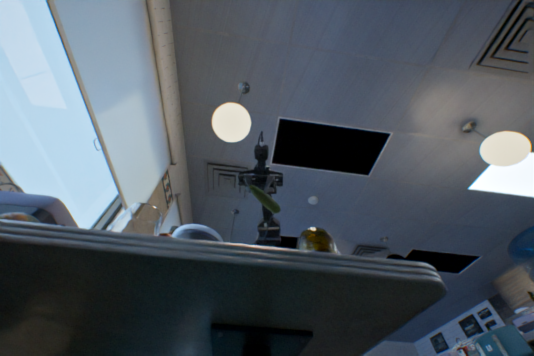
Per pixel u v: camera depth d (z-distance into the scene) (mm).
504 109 2175
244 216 3230
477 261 3769
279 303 407
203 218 3279
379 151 2504
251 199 3015
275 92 2131
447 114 2220
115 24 1119
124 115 1285
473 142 2398
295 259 340
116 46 1146
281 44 1880
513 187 2772
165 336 535
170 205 2284
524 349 1073
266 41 1869
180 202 2426
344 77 2032
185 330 506
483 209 3018
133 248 319
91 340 569
